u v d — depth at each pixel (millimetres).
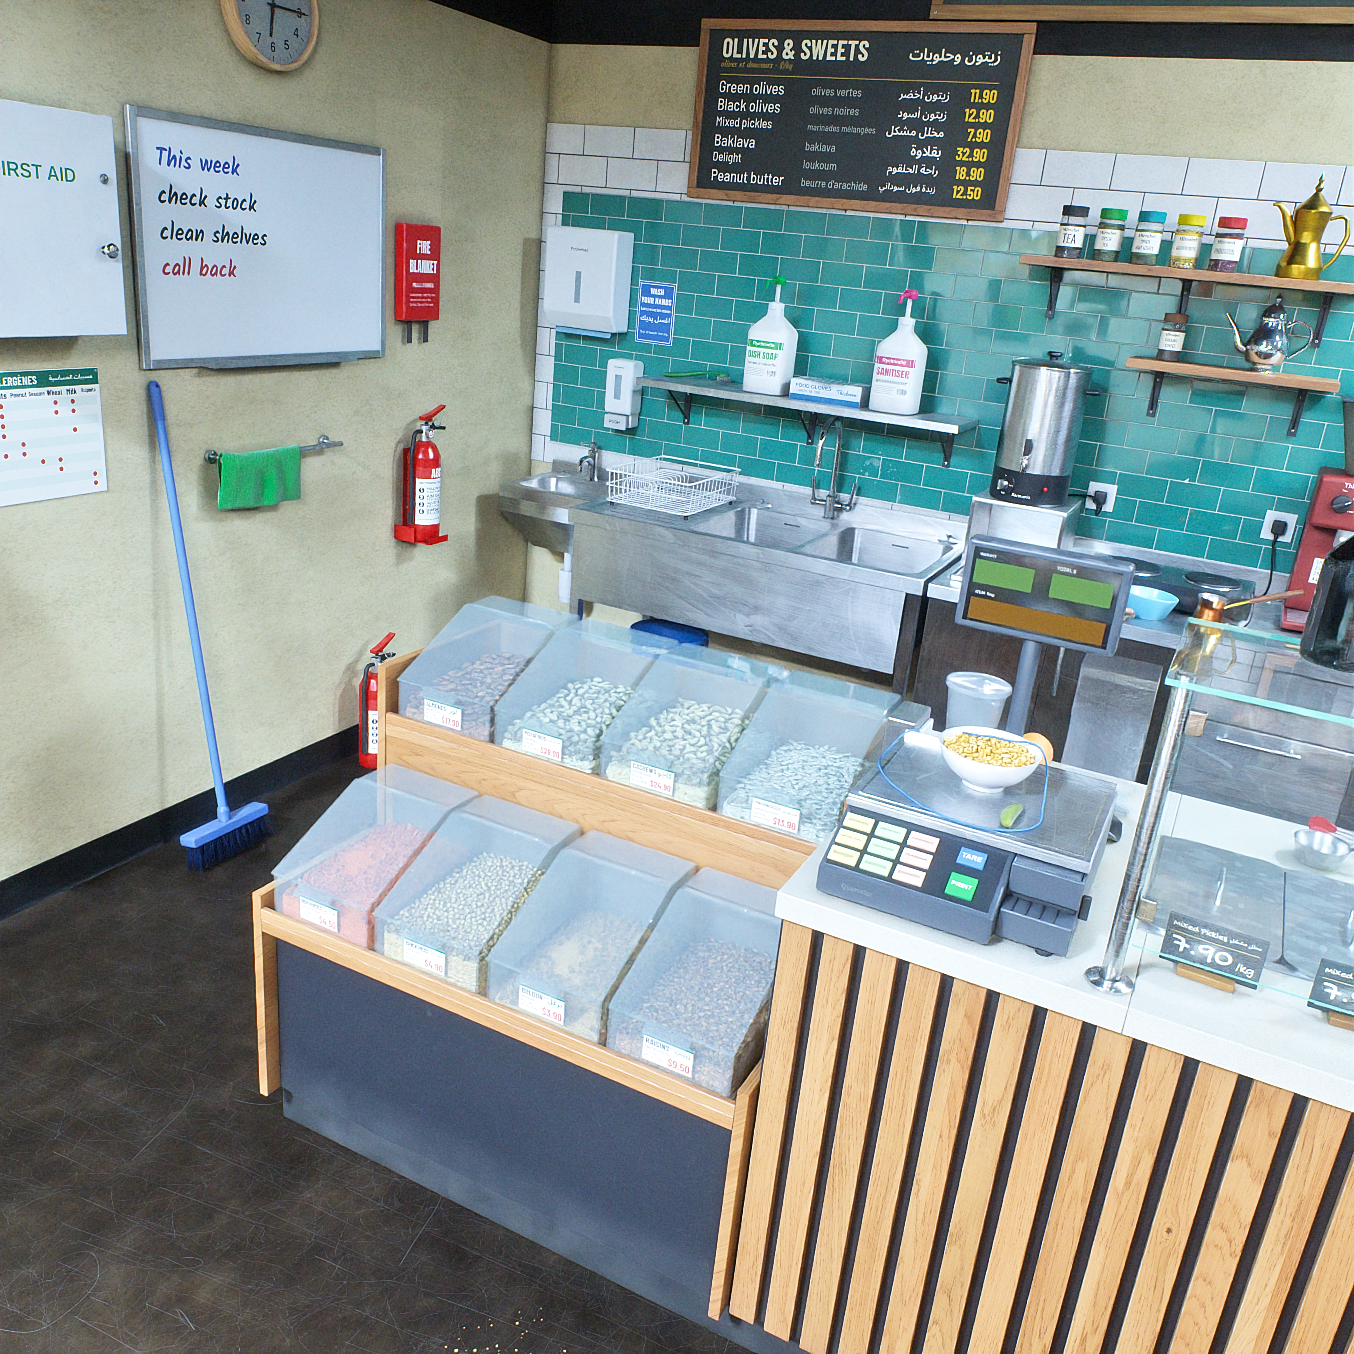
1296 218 3147
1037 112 3474
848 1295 1799
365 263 3526
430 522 3920
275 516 3454
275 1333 1927
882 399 3675
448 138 3741
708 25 3812
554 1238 2123
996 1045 1568
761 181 3881
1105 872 1783
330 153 3304
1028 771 1686
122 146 2749
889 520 3993
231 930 2982
